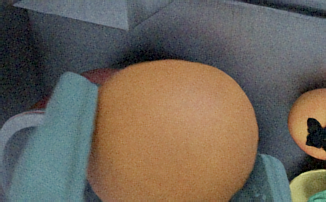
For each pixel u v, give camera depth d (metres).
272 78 0.503
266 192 0.139
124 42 0.586
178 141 0.120
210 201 0.128
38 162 0.097
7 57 0.637
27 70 0.684
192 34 0.527
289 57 0.480
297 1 0.440
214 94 0.126
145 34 0.562
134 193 0.124
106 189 0.130
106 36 0.596
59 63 0.671
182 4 0.514
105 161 0.127
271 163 0.149
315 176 0.529
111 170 0.126
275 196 0.136
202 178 0.122
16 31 0.639
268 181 0.141
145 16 0.467
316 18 0.422
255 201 0.142
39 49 0.678
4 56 0.631
